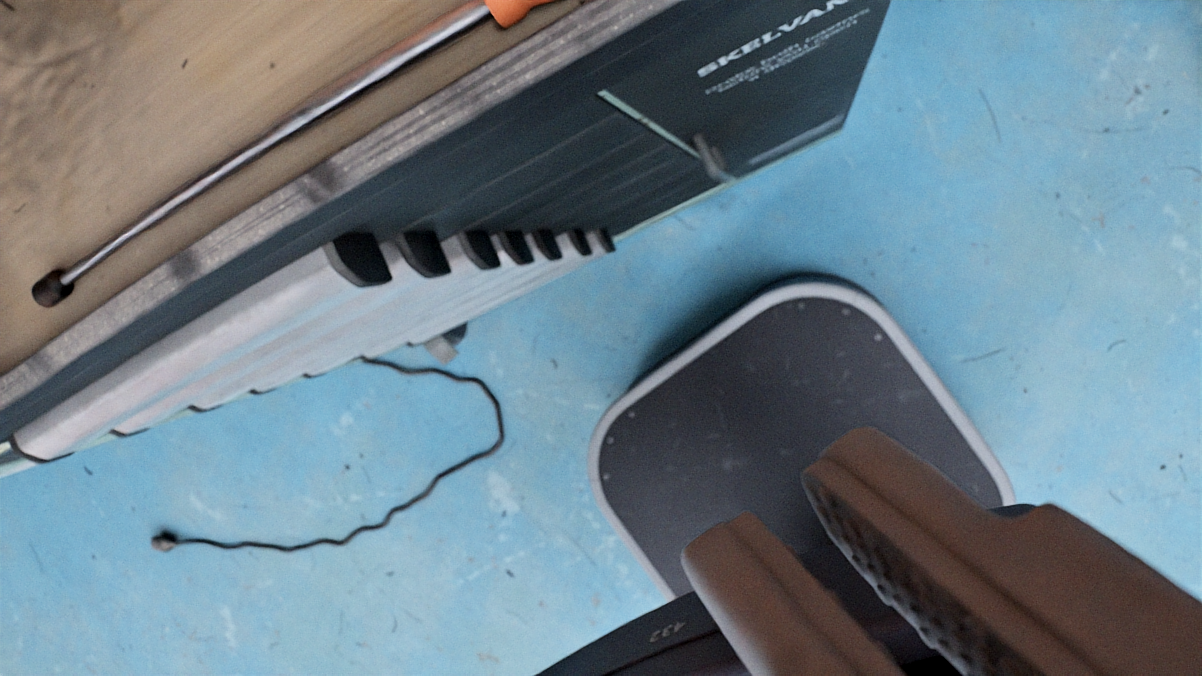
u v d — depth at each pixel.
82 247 0.360
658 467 1.035
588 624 1.377
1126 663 0.055
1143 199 1.041
